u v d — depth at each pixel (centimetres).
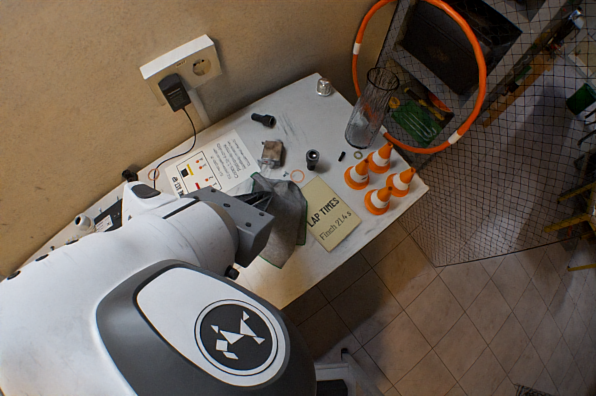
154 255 12.6
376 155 53.7
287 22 49.0
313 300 118.2
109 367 6.4
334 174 55.9
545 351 101.5
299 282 46.9
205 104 55.4
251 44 48.9
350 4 53.8
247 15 41.8
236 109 64.2
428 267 125.4
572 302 112.9
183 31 36.5
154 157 57.6
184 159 56.1
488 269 124.6
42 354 5.2
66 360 5.6
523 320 111.2
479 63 37.3
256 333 9.4
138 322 7.3
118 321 7.2
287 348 9.4
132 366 6.4
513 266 125.0
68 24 21.9
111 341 6.8
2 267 39.2
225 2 36.6
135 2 26.7
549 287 118.5
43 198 39.4
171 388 6.2
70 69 27.2
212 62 42.1
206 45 38.4
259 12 42.7
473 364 103.3
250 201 33.2
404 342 110.1
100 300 8.2
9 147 26.3
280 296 45.8
